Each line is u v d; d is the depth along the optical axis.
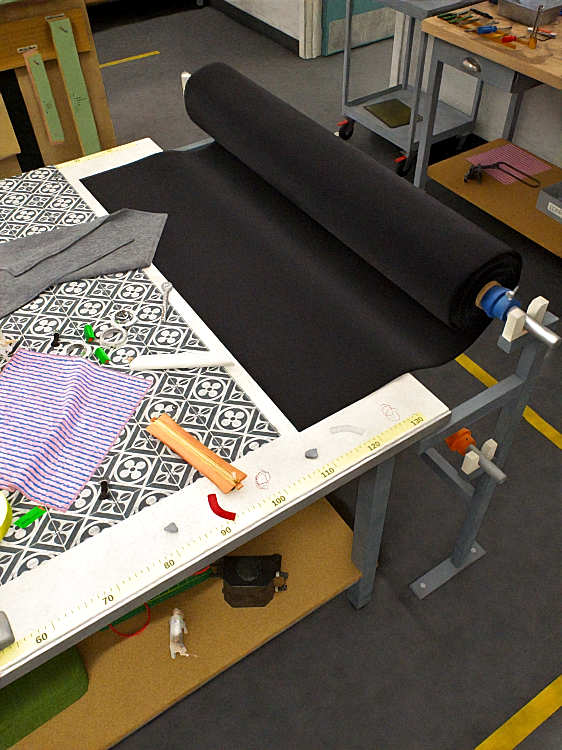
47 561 0.999
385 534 1.997
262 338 1.332
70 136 3.331
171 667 1.507
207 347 1.316
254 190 1.782
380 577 1.901
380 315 1.416
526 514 2.035
